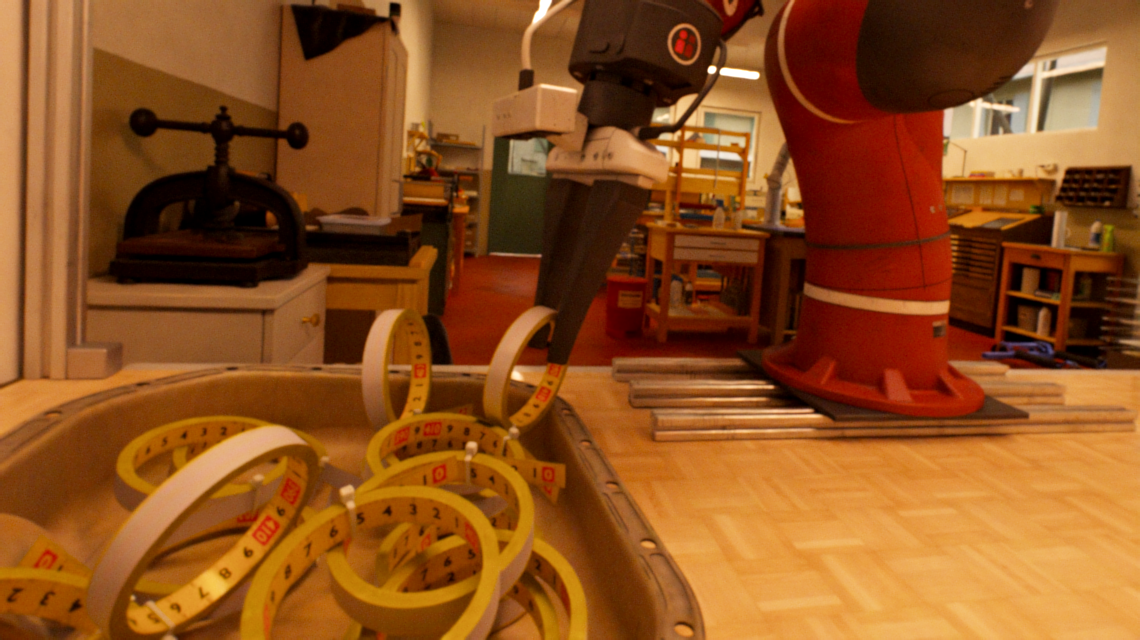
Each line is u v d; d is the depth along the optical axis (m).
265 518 0.262
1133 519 0.408
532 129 0.341
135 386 0.346
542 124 0.334
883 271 0.542
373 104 2.203
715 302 4.903
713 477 0.423
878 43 0.392
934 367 0.547
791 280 5.007
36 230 0.501
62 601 0.222
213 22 1.597
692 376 0.639
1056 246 5.126
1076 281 5.315
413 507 0.237
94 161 1.136
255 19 1.887
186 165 1.496
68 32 0.496
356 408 0.419
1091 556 0.358
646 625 0.228
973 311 5.671
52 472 0.287
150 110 1.219
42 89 0.495
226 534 0.315
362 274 1.541
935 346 0.548
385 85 2.210
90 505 0.315
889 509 0.397
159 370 0.555
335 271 1.526
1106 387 0.742
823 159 0.574
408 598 0.208
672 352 4.164
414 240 1.729
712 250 4.469
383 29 2.193
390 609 0.205
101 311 1.046
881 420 0.502
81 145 0.519
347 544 0.240
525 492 0.258
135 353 1.063
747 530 0.358
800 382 0.552
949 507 0.405
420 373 0.421
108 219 1.190
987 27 0.352
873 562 0.335
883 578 0.321
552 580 0.242
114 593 0.189
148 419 0.347
